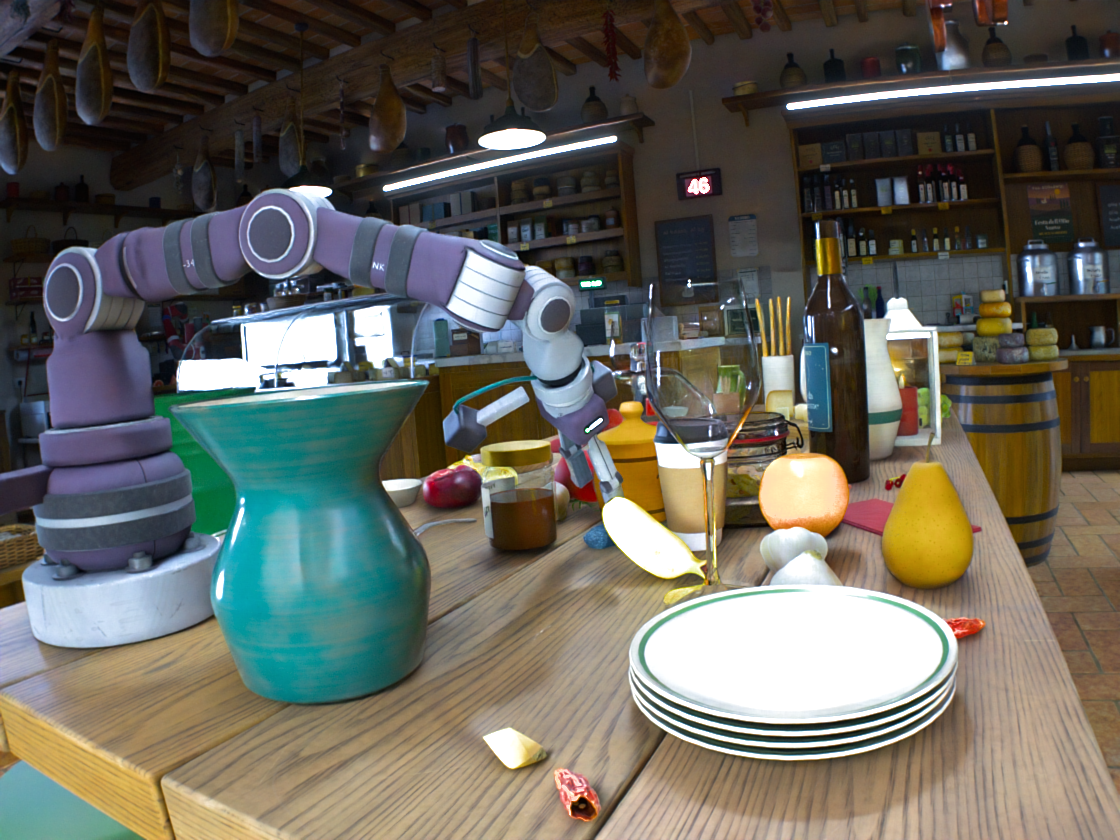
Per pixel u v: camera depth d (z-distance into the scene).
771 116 5.100
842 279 0.837
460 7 4.313
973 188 4.533
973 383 2.567
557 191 5.887
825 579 0.448
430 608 0.537
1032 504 2.469
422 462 3.595
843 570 0.541
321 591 0.368
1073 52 3.963
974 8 2.763
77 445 0.474
